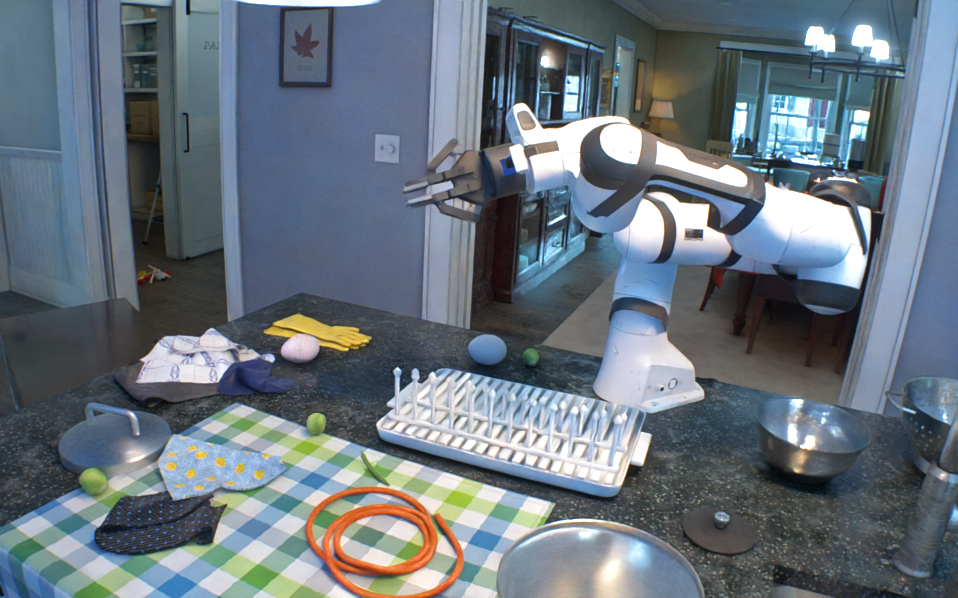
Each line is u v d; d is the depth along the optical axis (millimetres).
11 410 2769
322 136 2840
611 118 971
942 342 1972
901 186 1913
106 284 3768
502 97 4216
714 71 10209
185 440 997
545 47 5279
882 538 839
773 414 1080
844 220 870
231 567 754
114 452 920
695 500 937
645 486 972
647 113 10669
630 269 1226
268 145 2983
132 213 6726
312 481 946
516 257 4599
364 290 2946
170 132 4999
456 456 1010
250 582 733
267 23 2820
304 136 2882
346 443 1056
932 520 734
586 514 902
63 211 3839
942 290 1937
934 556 749
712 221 930
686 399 1242
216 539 801
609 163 833
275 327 1512
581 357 1446
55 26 3257
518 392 1238
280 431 1077
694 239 1095
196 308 4226
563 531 587
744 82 10292
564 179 964
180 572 735
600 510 912
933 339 1984
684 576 529
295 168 2947
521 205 4483
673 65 10470
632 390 1218
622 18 8186
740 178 849
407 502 913
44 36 3551
